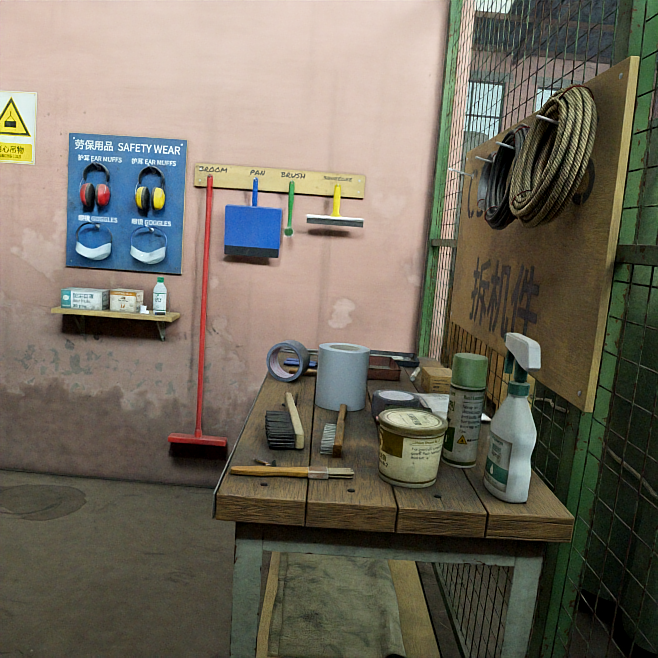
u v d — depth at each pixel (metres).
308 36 2.575
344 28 2.569
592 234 0.977
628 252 0.903
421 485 0.985
